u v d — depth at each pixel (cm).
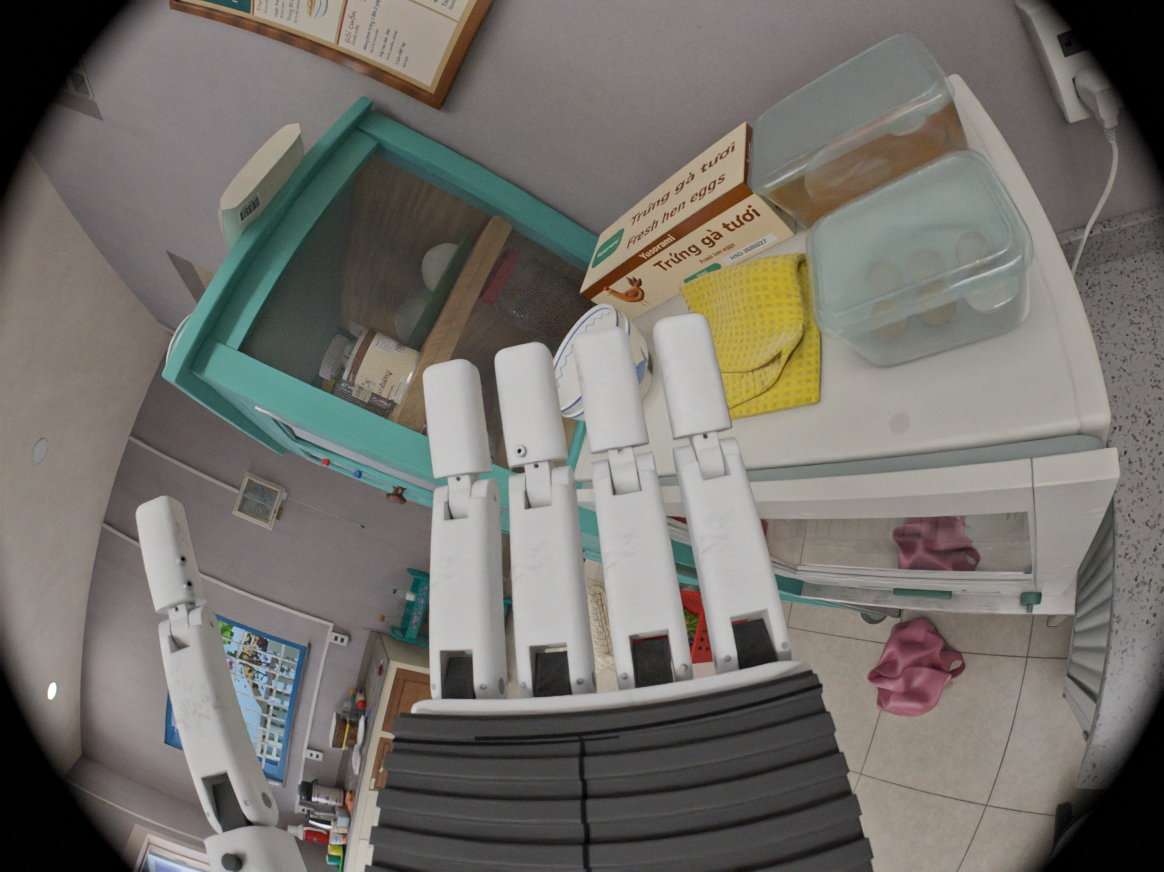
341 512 263.5
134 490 182.9
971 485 15.2
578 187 53.9
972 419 15.9
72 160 47.1
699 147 42.8
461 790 5.2
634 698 6.4
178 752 160.6
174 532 7.6
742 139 30.9
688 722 5.5
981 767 57.5
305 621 237.9
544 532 9.3
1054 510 13.5
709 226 34.0
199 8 23.0
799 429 25.4
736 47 29.6
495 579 9.5
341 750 230.0
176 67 32.2
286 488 244.9
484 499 10.0
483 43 34.7
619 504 9.3
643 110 40.0
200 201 67.9
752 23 26.6
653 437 38.2
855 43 24.4
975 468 15.3
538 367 10.2
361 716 222.4
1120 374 23.5
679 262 39.4
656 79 35.8
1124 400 22.7
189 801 151.3
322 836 188.6
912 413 19.0
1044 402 12.7
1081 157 19.3
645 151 45.5
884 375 21.3
